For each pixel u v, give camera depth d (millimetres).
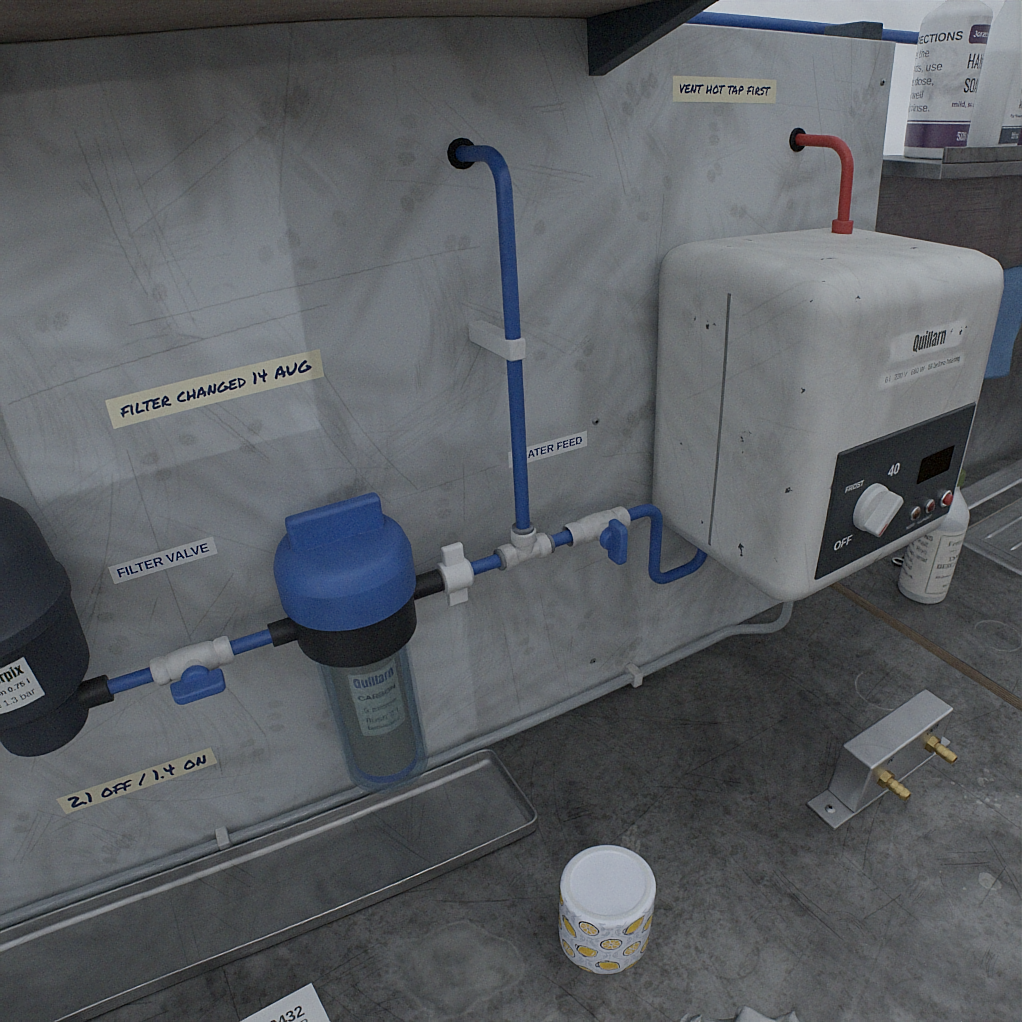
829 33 680
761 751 747
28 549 408
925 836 625
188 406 502
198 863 647
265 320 502
